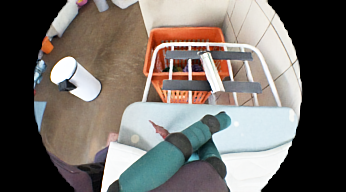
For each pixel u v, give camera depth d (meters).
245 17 0.440
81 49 1.610
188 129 0.089
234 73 0.568
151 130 0.192
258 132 0.174
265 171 0.146
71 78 0.888
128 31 1.653
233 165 0.157
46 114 1.207
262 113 0.185
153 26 0.769
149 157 0.065
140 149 0.181
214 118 0.100
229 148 0.169
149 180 0.054
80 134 1.076
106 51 1.523
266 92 0.331
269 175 0.141
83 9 2.212
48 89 1.364
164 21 0.730
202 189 0.053
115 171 0.162
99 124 1.105
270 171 0.144
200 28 0.675
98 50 1.550
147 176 0.055
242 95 0.485
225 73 0.532
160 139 0.185
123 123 0.201
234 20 0.549
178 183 0.054
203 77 0.586
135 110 0.209
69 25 1.994
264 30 0.327
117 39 1.602
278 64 0.278
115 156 0.170
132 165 0.064
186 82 0.234
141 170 0.058
